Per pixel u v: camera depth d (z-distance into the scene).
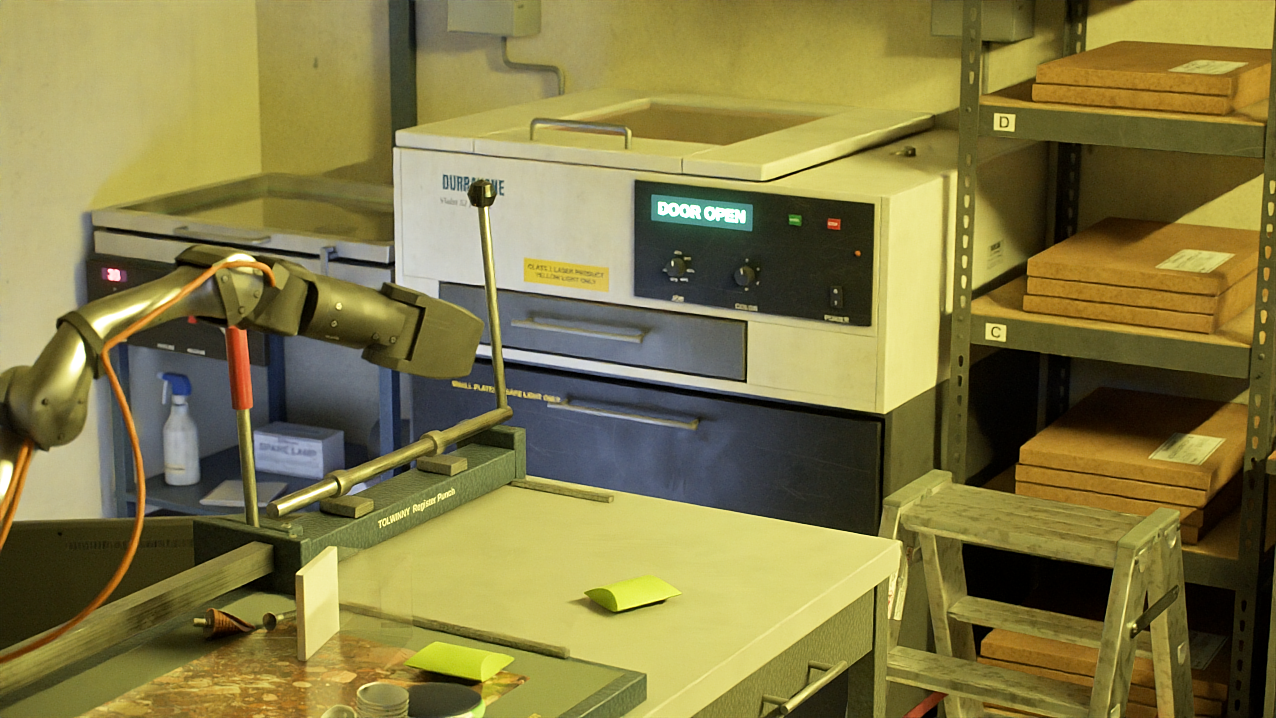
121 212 5.369
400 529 3.078
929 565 3.846
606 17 5.399
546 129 4.873
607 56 5.419
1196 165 4.763
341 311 2.321
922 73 5.028
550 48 5.494
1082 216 4.909
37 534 4.053
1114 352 4.287
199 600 2.658
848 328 4.293
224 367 5.977
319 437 5.670
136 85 5.562
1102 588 4.858
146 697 2.447
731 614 2.800
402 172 4.738
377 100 5.780
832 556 3.012
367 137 5.819
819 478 4.411
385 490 3.116
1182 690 3.770
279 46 5.902
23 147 5.259
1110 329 4.283
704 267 4.416
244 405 2.781
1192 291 4.233
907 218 4.276
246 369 2.777
